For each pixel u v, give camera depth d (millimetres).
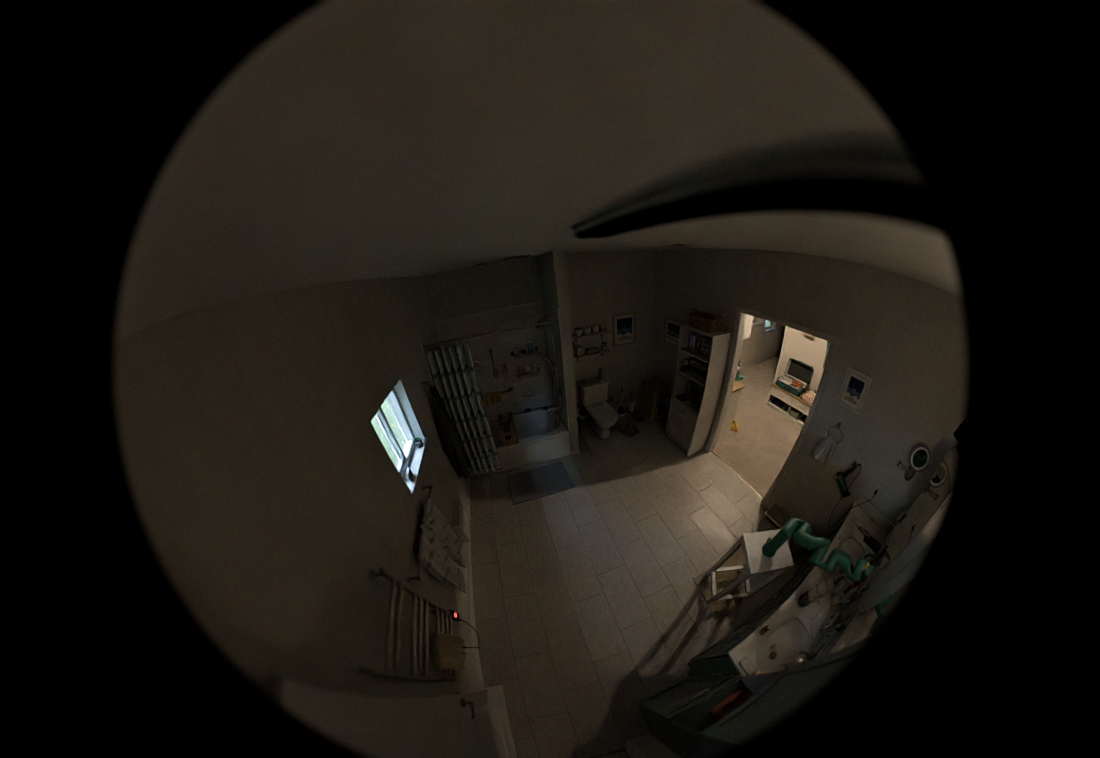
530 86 115
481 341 3234
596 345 3646
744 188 225
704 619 1033
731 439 2960
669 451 3085
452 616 981
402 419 1780
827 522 934
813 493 1194
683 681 541
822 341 2342
